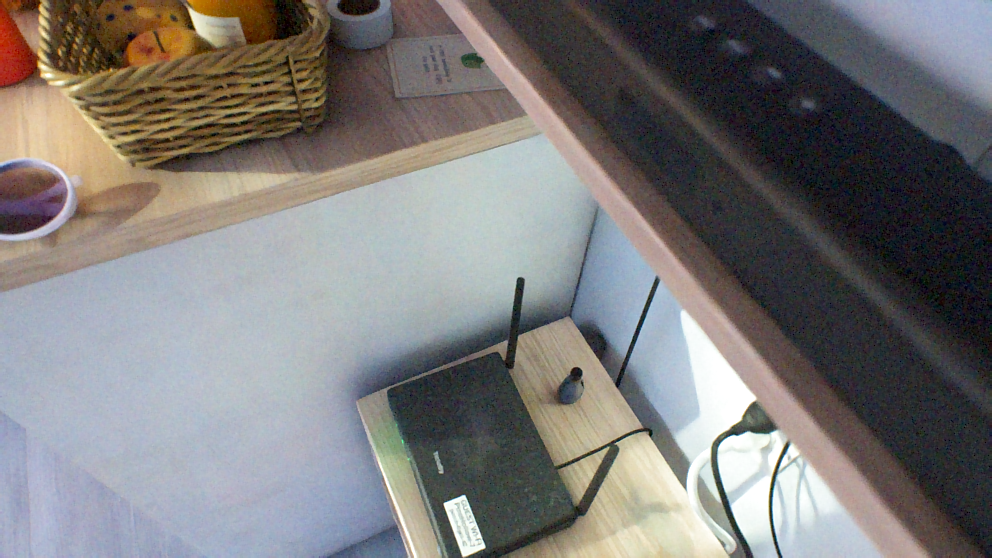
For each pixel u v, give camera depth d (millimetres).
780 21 380
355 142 482
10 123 481
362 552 1165
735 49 267
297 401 690
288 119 465
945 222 210
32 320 445
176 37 433
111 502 1204
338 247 530
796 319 230
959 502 192
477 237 608
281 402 677
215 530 848
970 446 182
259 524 899
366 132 490
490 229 608
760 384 247
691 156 254
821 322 220
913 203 215
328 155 472
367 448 868
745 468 576
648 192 299
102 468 620
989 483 181
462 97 522
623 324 704
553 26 320
